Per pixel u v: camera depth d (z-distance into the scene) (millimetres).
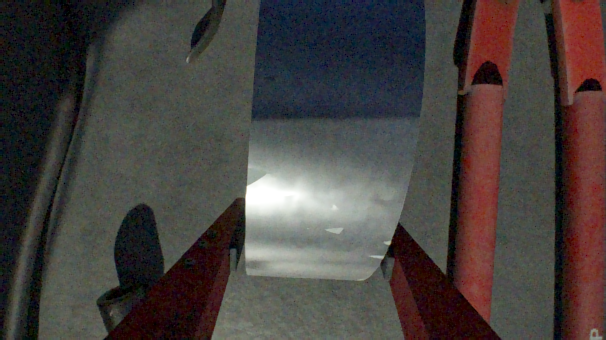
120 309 193
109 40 215
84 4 213
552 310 245
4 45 209
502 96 215
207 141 221
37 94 211
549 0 231
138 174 218
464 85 218
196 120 221
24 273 198
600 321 220
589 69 223
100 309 194
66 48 202
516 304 242
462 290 215
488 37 222
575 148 224
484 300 212
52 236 213
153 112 218
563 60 223
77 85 214
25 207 211
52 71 212
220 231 115
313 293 229
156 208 219
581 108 221
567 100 225
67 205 214
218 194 222
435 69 235
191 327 77
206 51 221
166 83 219
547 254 244
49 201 205
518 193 241
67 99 202
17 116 210
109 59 215
